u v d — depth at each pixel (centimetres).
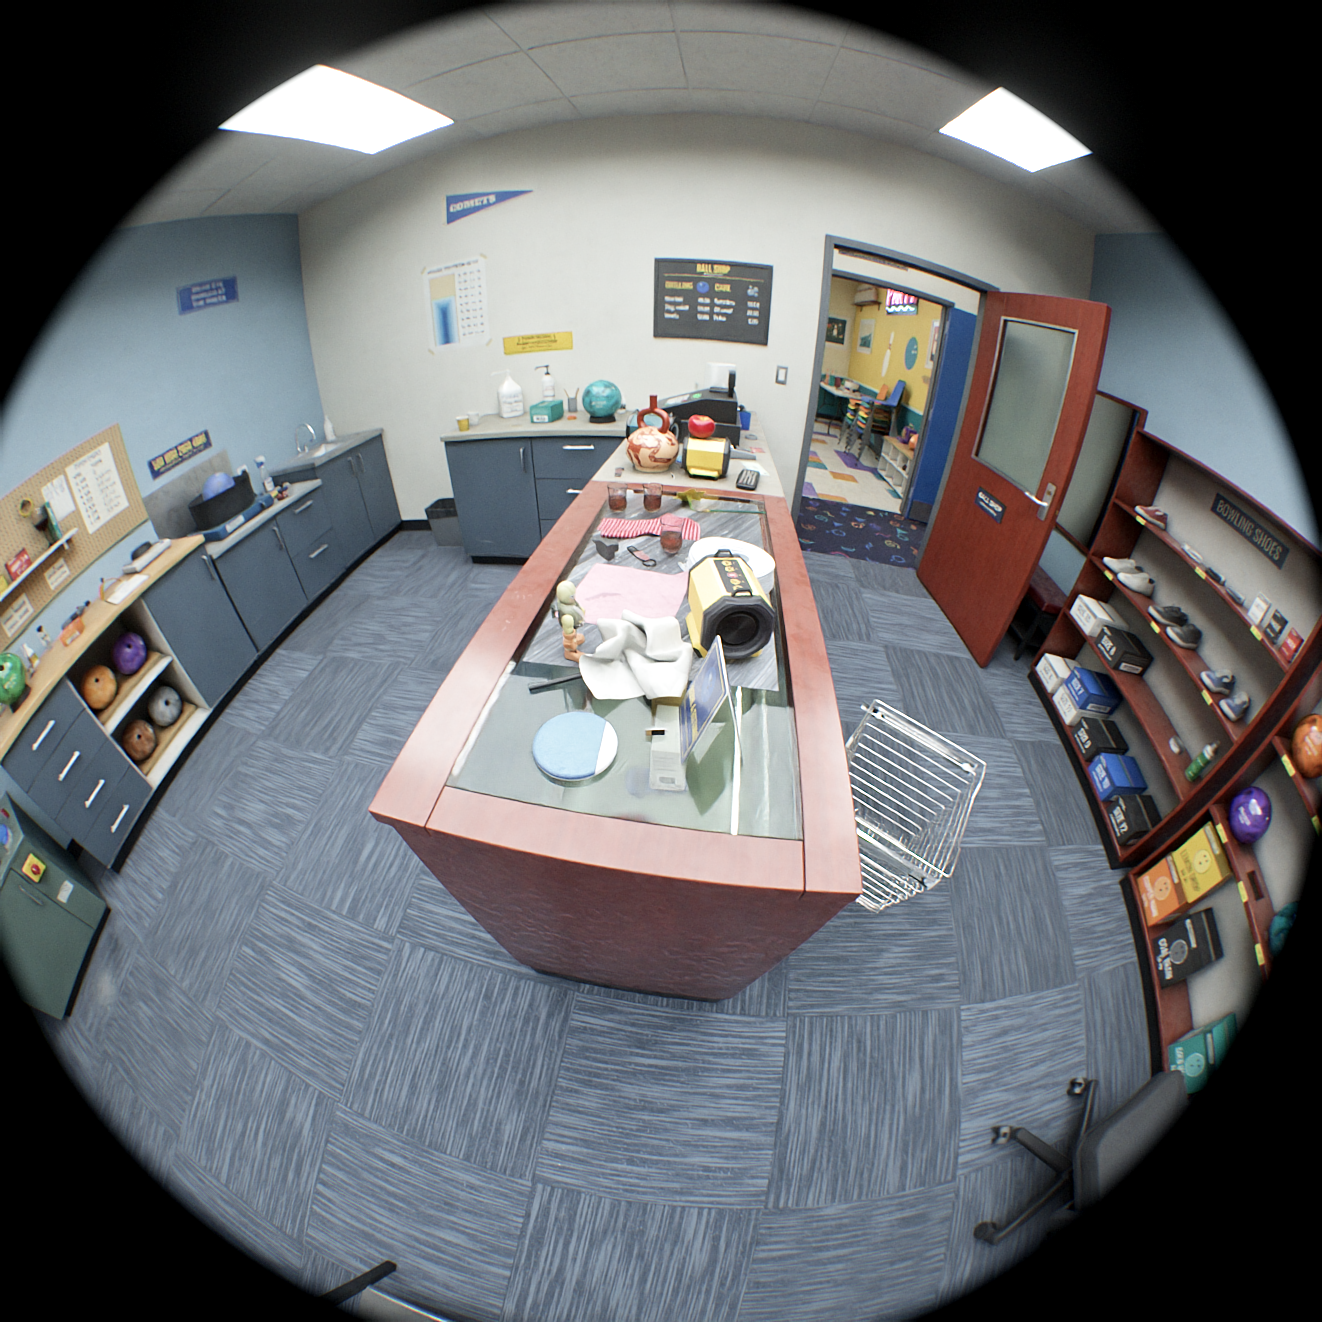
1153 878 93.4
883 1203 55.1
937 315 320.4
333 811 150.9
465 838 48.5
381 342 227.4
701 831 49.7
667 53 57.4
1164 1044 49.1
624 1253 52.2
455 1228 52.9
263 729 179.1
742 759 55.3
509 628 76.9
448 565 287.8
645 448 131.2
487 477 237.2
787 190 139.7
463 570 281.9
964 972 105.8
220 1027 79.9
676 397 175.8
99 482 103.8
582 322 216.0
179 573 141.9
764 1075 92.4
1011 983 98.6
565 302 207.7
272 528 198.5
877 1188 59.6
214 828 136.6
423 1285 34.1
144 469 132.5
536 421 225.7
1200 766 83.9
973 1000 98.0
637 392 243.6
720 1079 92.5
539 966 105.0
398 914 124.8
